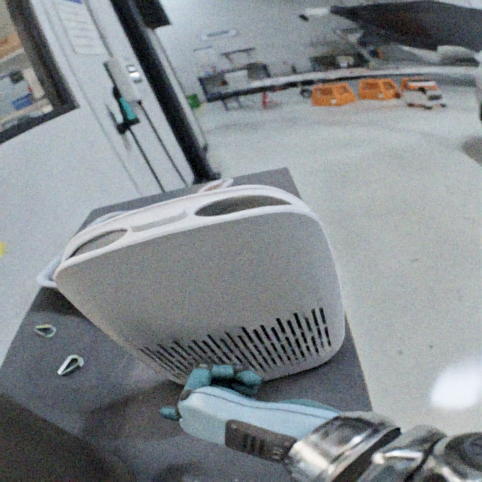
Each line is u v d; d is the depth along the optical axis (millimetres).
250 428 147
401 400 907
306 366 390
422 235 1626
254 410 155
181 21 6221
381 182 2209
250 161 3115
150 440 343
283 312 303
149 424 368
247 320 302
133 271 244
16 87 7072
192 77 7409
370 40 4451
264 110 5201
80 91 1236
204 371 207
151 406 396
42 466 162
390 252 1584
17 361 519
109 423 375
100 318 284
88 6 1301
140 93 1687
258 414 152
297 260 266
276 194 268
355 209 1992
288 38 6630
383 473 94
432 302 1244
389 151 2649
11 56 1085
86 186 1180
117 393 426
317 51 6873
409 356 1058
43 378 472
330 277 300
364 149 2794
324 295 309
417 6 3207
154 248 233
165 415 213
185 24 6294
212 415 159
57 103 1165
